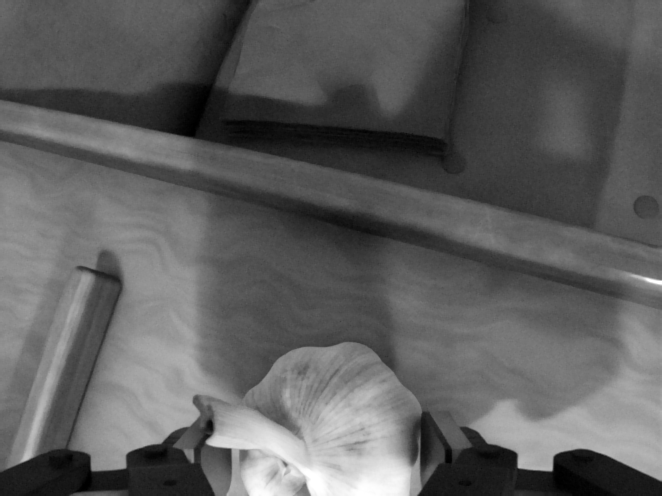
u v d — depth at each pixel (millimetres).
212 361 205
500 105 493
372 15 514
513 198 470
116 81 480
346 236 205
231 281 211
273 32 536
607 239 160
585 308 180
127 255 225
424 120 475
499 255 172
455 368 185
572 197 458
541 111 482
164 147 203
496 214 169
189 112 591
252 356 202
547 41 497
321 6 530
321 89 508
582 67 483
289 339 201
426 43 493
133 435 205
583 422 172
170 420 203
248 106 522
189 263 217
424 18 503
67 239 234
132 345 215
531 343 181
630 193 447
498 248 168
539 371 179
